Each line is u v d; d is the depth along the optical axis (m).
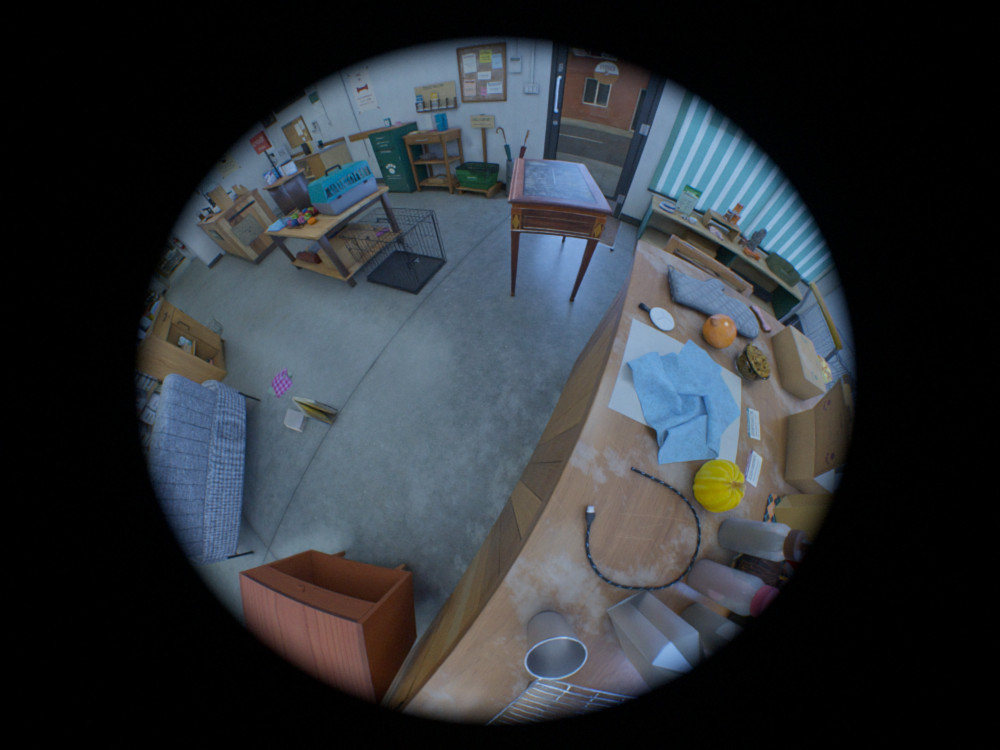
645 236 1.819
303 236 1.188
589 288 1.600
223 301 1.932
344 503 1.060
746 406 0.321
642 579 0.229
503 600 0.232
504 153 1.881
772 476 0.260
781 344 0.347
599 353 0.613
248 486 1.059
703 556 0.228
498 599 0.233
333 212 1.202
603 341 0.626
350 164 1.090
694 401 0.315
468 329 1.473
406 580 0.728
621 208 1.923
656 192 1.541
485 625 0.215
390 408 1.280
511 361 1.374
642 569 0.236
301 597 0.422
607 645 0.187
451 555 0.962
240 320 1.714
